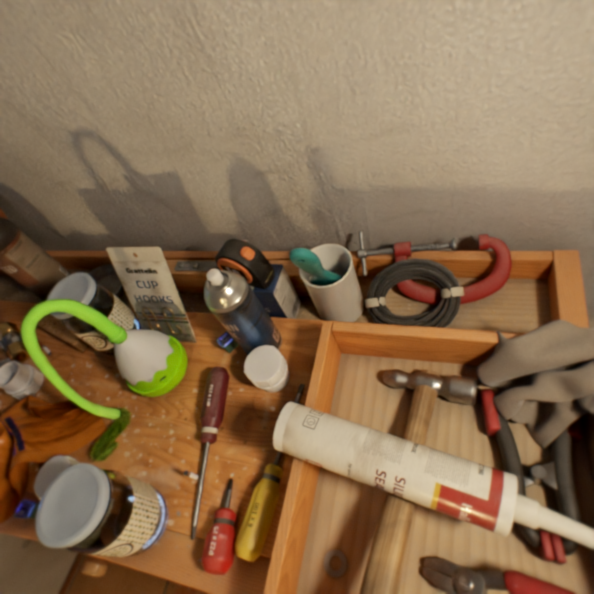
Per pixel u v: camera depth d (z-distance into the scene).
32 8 0.497
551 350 0.425
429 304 0.636
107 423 0.625
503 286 0.619
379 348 0.533
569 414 0.416
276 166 0.606
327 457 0.403
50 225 0.890
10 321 0.815
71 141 0.662
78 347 0.702
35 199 0.820
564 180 0.518
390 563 0.366
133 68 0.527
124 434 0.606
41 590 1.307
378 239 0.684
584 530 0.343
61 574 1.351
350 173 0.584
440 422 0.488
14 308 0.833
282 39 0.457
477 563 0.409
